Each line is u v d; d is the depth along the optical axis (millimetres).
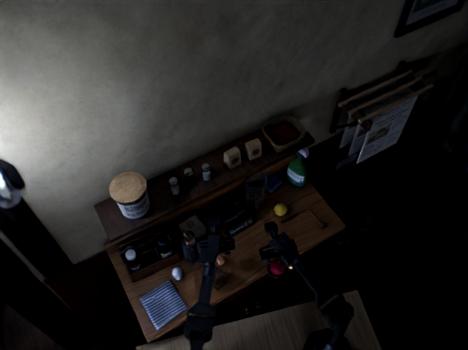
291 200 2176
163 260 1898
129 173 1616
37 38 1121
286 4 1500
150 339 1785
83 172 1560
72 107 1333
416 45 2168
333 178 2823
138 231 1978
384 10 1822
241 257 1996
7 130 1269
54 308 2109
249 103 1786
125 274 1943
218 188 1777
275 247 1647
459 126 2242
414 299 2812
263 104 1842
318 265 2414
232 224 2094
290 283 2377
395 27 1956
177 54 1403
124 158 1622
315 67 1851
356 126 2322
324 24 1682
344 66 1962
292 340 1862
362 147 2242
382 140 2307
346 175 2902
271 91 1807
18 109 1239
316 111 2112
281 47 1645
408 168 3418
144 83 1416
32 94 1228
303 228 2085
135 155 1643
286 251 1588
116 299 2423
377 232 3084
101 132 1469
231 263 1978
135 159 1659
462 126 2242
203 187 1771
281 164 2240
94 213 1762
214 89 1614
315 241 2046
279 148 1856
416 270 2927
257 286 2082
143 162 1697
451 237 3073
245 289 2018
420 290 2847
